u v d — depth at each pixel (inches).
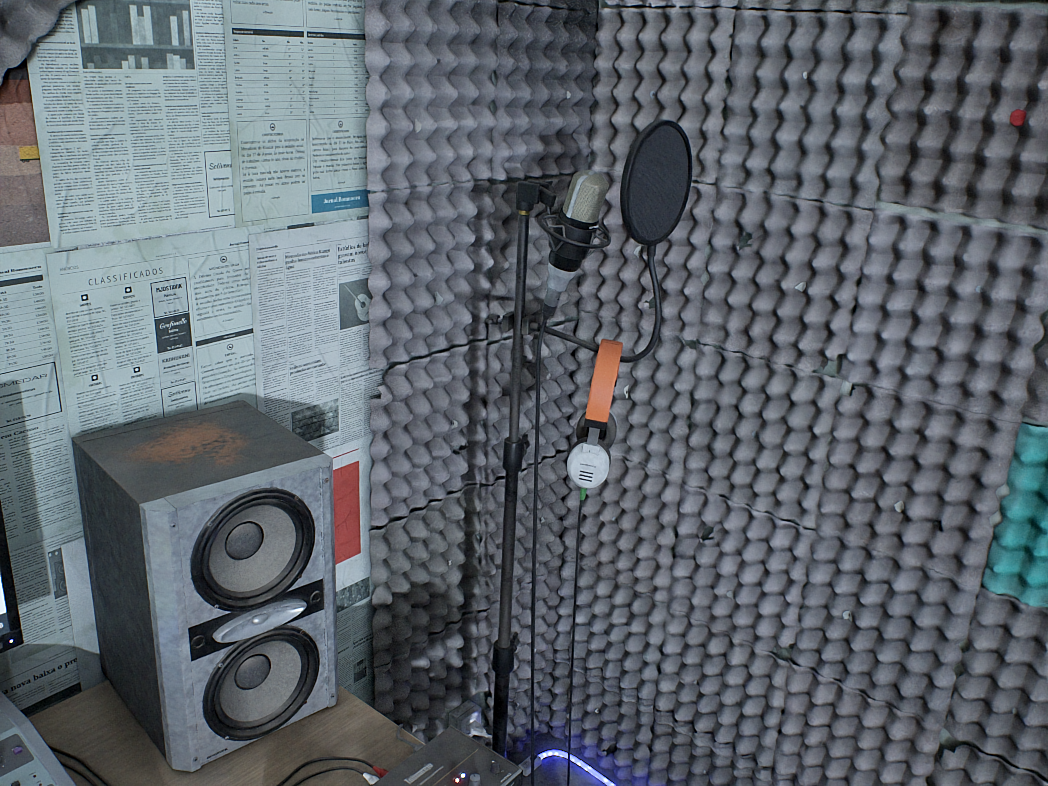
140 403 51.91
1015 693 63.38
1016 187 54.90
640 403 77.13
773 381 68.51
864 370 64.74
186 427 50.31
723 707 78.96
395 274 62.60
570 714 58.47
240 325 55.55
